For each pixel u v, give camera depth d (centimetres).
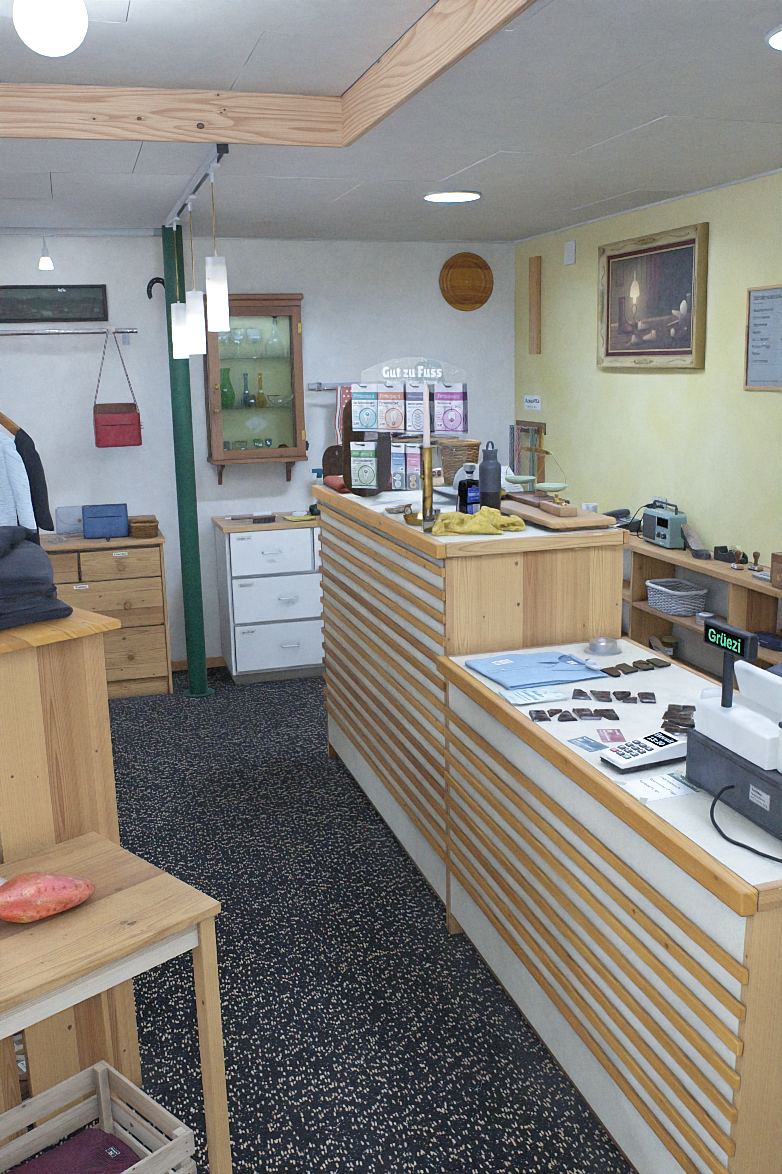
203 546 607.8
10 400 561.6
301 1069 263.6
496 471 336.6
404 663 350.3
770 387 406.7
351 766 435.3
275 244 586.5
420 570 325.9
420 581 322.9
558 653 305.0
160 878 210.4
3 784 220.5
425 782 338.4
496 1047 270.7
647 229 484.5
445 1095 252.9
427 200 460.6
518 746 261.5
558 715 254.8
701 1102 190.1
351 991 296.9
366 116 310.5
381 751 387.6
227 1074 262.0
